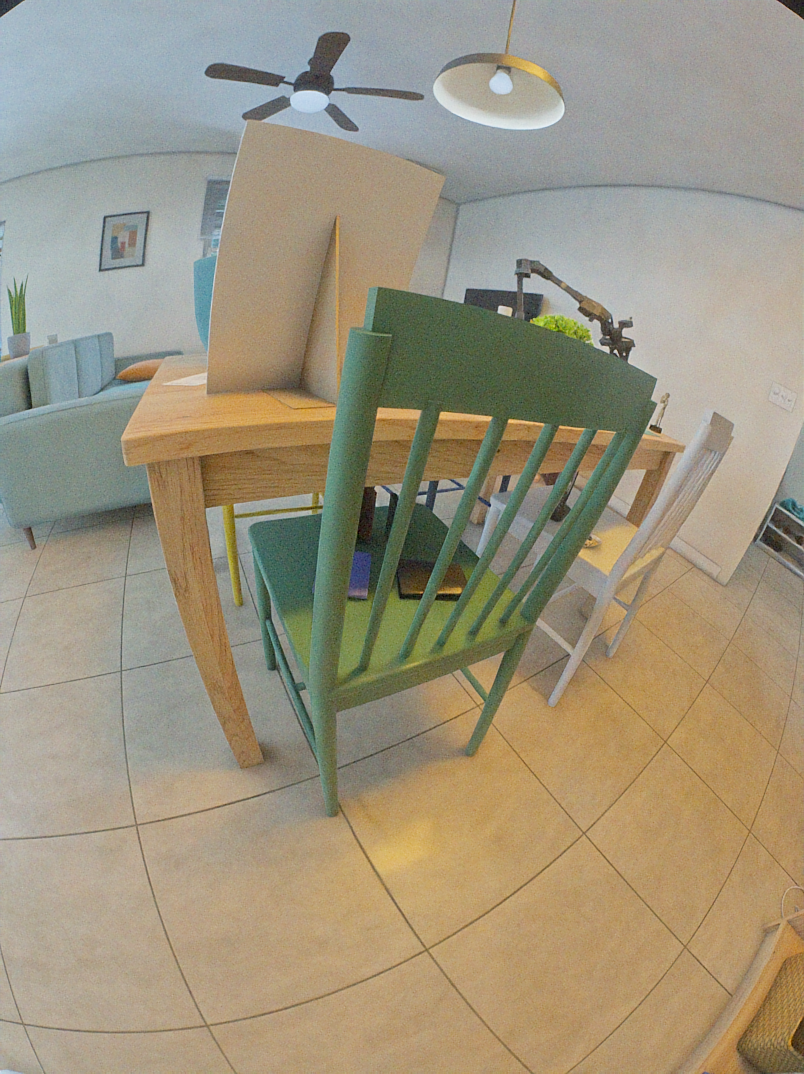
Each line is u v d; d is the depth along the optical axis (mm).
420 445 257
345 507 265
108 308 1996
